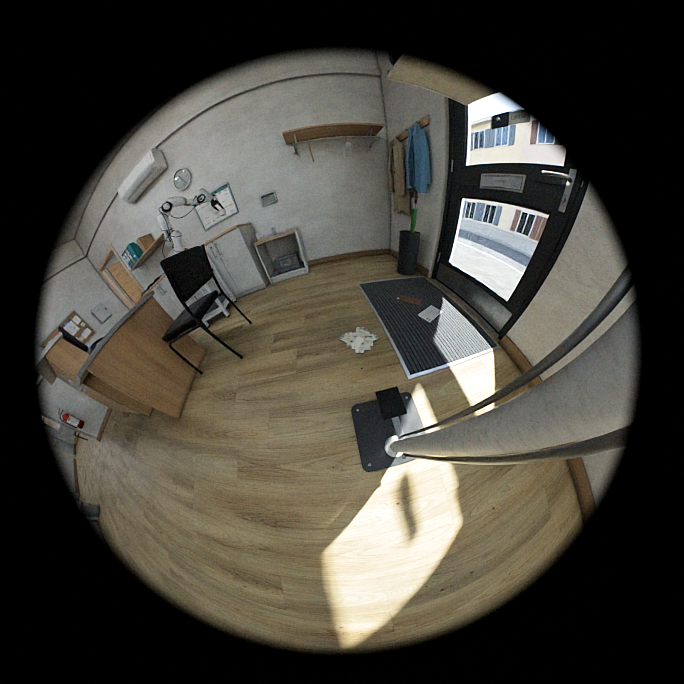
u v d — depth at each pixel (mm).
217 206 979
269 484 427
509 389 69
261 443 549
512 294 510
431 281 1247
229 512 323
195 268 563
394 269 1509
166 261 343
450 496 298
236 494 386
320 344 891
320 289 1381
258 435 575
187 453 495
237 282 1531
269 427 598
